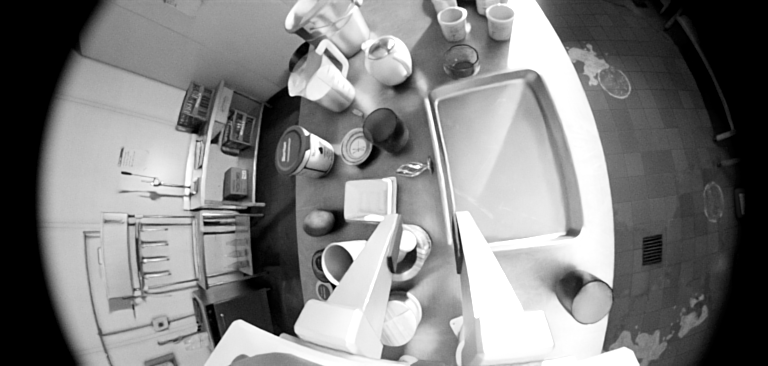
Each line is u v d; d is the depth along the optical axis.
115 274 0.644
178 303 1.268
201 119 1.416
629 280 0.635
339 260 0.371
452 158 0.365
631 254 0.649
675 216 0.495
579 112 0.256
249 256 1.861
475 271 0.058
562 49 0.262
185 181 1.526
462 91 0.357
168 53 0.900
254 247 2.177
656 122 0.560
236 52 1.255
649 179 0.608
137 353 0.690
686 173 0.447
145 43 0.668
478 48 0.346
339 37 0.417
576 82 0.255
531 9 0.284
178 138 1.449
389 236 0.086
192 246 1.539
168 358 0.918
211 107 1.469
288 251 1.836
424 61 0.402
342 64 0.519
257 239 2.143
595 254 0.236
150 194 1.172
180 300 1.298
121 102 0.792
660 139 0.553
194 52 1.044
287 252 1.843
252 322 1.588
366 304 0.053
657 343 0.429
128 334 0.686
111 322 0.576
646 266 0.584
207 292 1.489
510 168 0.317
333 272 0.343
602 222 0.234
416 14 0.419
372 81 0.463
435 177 0.379
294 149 0.403
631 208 0.671
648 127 0.597
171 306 1.188
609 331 0.645
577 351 0.222
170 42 0.815
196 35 0.895
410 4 0.430
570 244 0.240
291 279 1.805
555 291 0.264
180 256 1.411
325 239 0.494
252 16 0.960
